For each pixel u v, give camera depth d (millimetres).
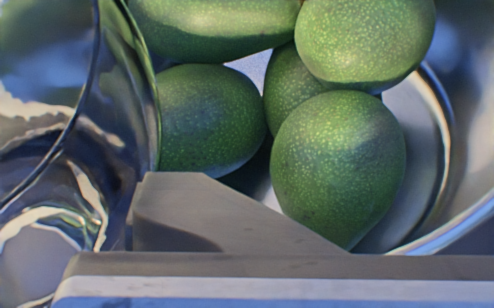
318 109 480
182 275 96
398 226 545
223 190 157
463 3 549
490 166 496
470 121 551
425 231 539
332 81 492
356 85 491
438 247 426
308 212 490
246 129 536
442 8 563
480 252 534
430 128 573
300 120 483
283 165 488
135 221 147
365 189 479
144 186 159
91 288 93
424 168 560
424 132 572
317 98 489
